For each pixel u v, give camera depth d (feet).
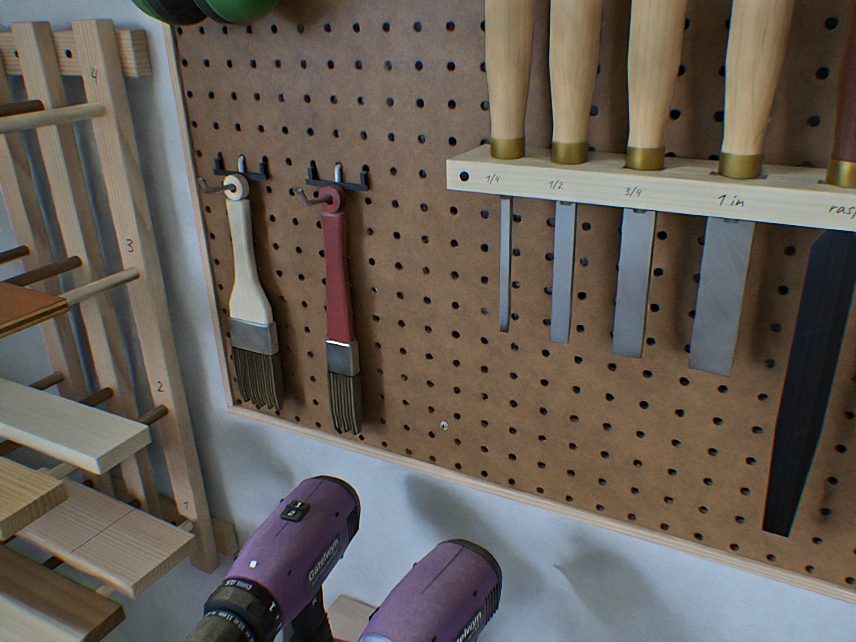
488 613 1.740
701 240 1.568
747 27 1.167
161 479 3.024
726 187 1.248
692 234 1.495
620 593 2.055
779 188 1.208
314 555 1.828
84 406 2.463
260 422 2.406
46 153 2.364
